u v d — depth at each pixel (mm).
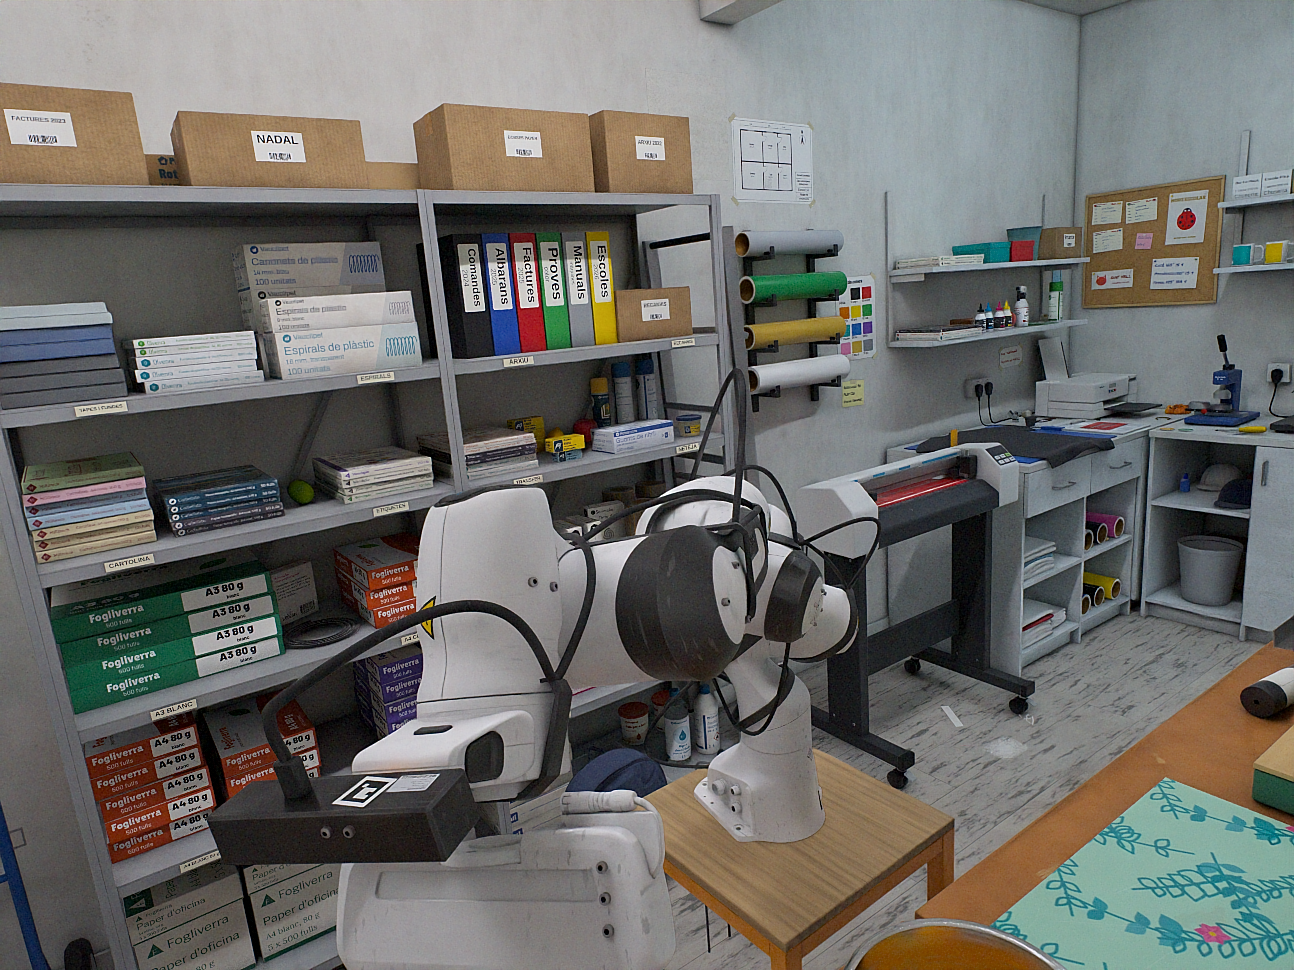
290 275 1999
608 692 2445
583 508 2604
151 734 1836
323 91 2185
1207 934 910
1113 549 3920
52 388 1628
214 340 1783
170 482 1962
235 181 1717
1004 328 3833
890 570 3849
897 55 3454
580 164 2161
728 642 511
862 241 3481
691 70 2860
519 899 442
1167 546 3941
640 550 521
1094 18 4158
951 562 3562
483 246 2142
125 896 1750
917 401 3845
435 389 2475
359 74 2232
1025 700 3092
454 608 387
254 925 2112
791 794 1245
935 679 3438
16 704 1972
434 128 2004
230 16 2040
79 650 1721
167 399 1673
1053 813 1135
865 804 1324
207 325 2100
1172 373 4172
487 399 2578
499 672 458
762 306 3077
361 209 2138
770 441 3322
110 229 1955
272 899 2029
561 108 2593
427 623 472
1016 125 4010
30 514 1643
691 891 1216
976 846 2410
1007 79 3919
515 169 2061
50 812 2042
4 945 2023
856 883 1151
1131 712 3069
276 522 1863
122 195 1584
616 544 549
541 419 2515
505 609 409
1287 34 3553
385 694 2126
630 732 2902
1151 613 3903
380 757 412
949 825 1268
